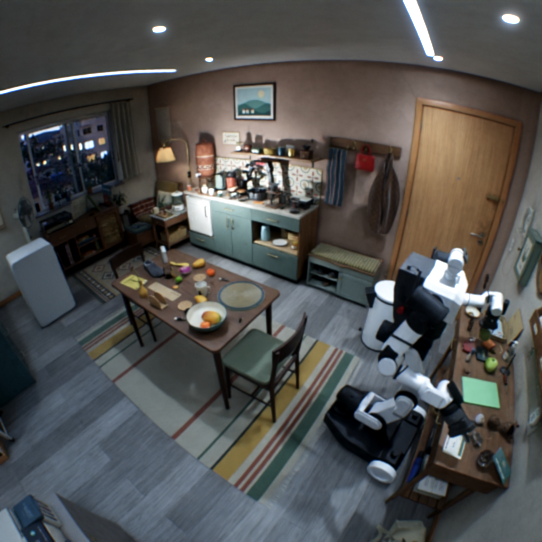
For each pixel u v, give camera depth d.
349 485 1.479
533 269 1.362
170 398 2.073
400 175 2.506
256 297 1.965
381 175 2.515
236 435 1.828
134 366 2.326
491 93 1.626
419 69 1.898
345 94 2.413
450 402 0.886
